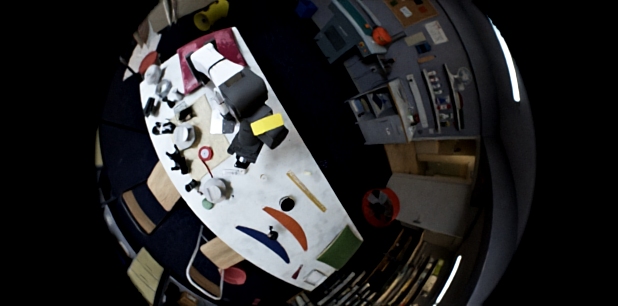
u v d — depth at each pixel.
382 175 2.647
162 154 0.382
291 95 1.563
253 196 0.674
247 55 0.596
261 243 0.684
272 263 0.718
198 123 0.501
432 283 1.468
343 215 1.027
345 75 2.035
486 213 0.409
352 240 0.986
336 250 0.890
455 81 0.840
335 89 1.922
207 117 0.526
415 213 1.808
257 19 1.158
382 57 1.236
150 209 0.613
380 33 0.949
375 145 2.469
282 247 0.756
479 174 0.966
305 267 0.855
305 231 0.849
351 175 2.135
